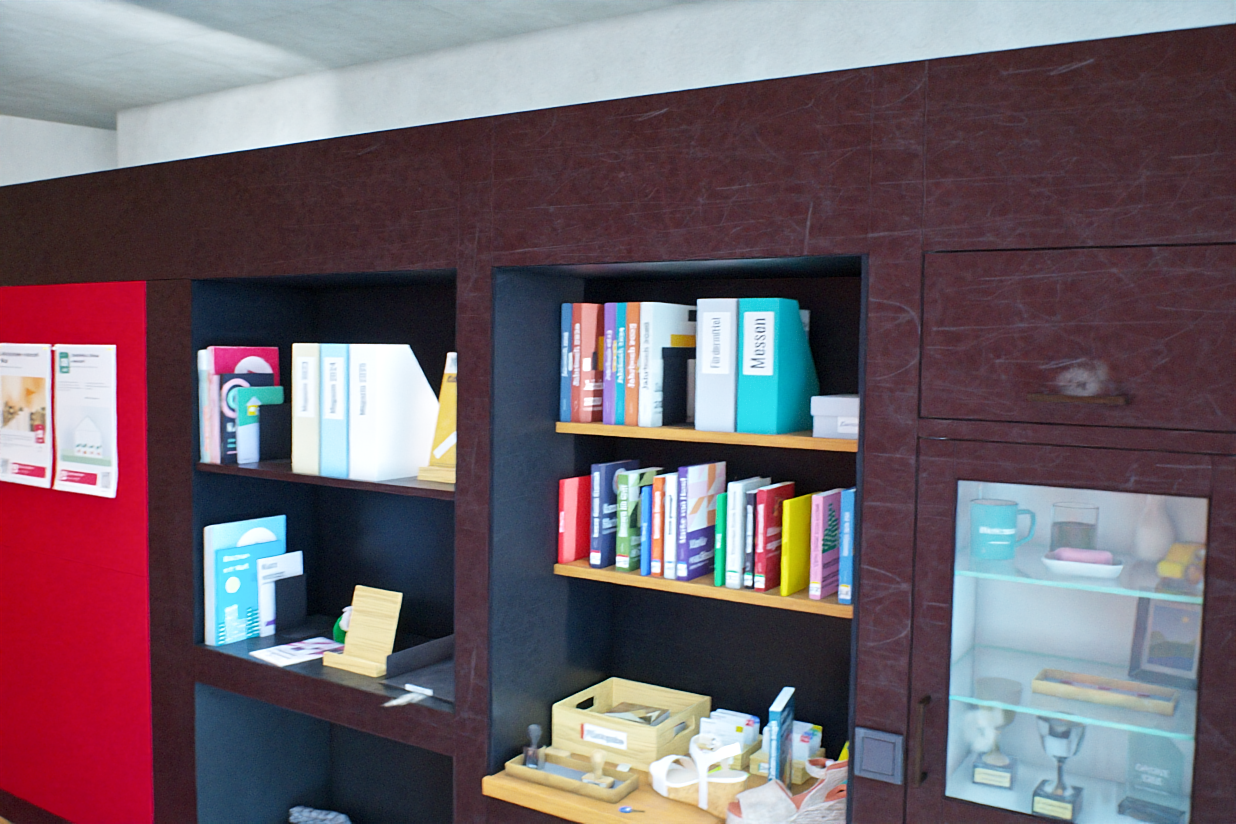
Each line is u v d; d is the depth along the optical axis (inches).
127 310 112.17
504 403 87.36
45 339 120.97
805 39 128.89
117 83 182.09
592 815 81.79
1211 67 58.22
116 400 113.81
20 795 128.13
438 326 110.93
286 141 178.58
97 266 115.23
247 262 101.79
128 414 112.71
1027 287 64.03
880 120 68.44
